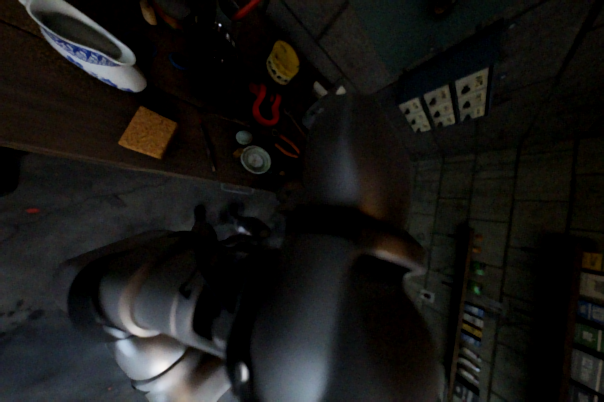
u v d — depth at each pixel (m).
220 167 0.387
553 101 0.593
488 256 0.966
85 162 0.738
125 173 0.824
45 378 0.717
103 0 0.253
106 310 0.073
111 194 0.798
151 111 0.281
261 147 0.454
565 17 0.364
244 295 0.061
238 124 0.409
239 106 0.404
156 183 0.906
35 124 0.224
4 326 0.642
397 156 0.074
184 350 0.140
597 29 0.377
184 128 0.335
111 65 0.222
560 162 0.823
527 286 0.841
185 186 0.996
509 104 0.632
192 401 0.141
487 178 1.023
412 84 0.525
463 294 0.897
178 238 0.105
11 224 0.633
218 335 0.058
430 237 1.211
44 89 0.227
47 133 0.231
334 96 0.089
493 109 0.669
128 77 0.245
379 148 0.059
